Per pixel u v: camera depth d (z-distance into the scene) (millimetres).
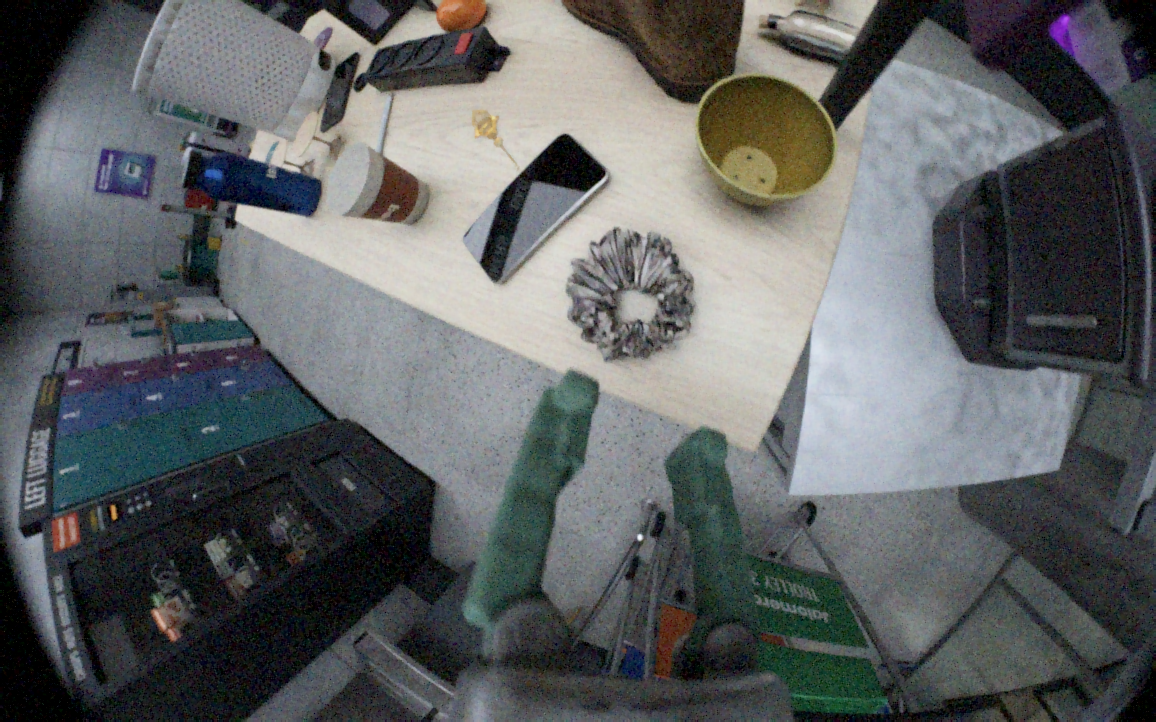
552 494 90
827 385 277
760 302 240
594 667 1373
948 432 241
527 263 283
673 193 244
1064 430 173
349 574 985
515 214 269
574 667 86
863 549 1083
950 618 944
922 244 228
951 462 242
